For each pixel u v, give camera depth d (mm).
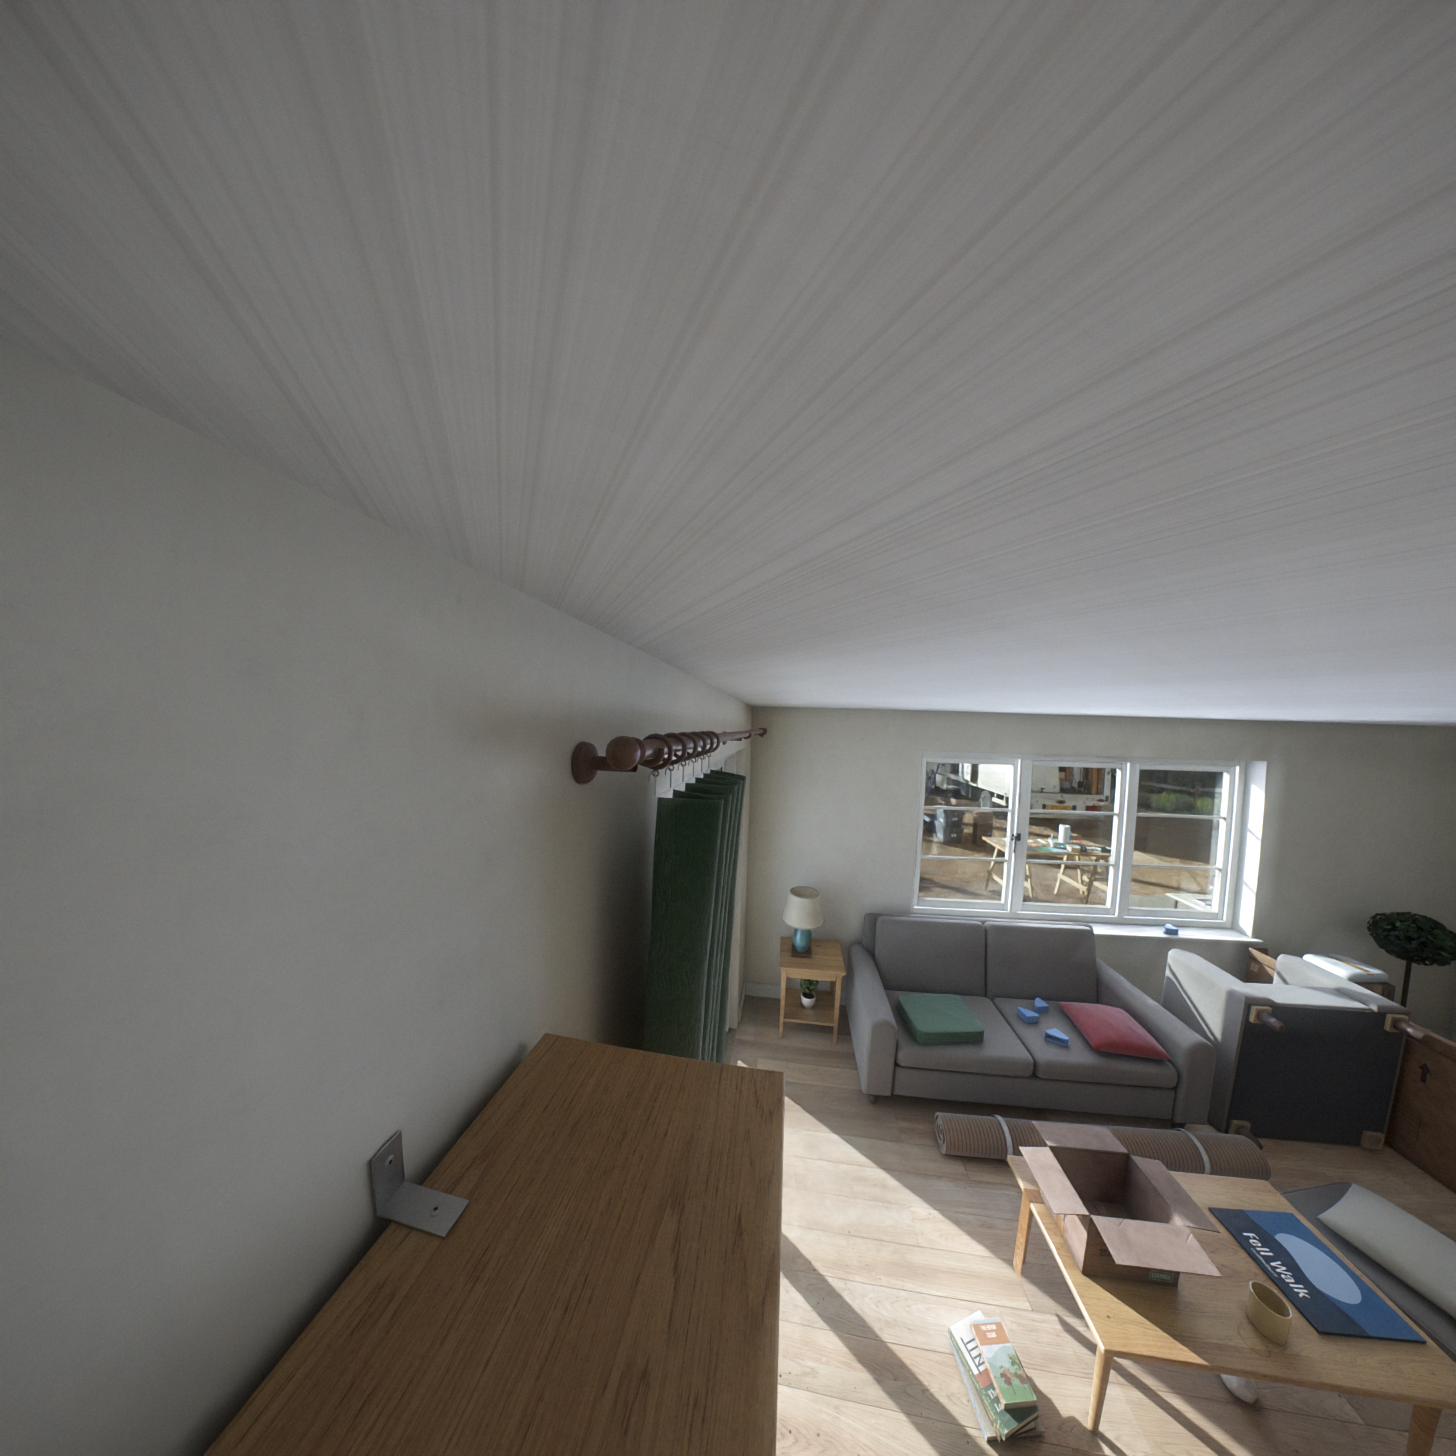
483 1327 216
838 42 69
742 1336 218
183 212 94
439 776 335
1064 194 90
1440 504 193
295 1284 218
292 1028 224
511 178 91
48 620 139
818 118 80
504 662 413
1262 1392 1080
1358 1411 1030
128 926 161
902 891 2965
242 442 184
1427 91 67
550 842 507
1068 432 171
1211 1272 977
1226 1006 1934
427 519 269
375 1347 204
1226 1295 1054
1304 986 1945
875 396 160
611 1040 692
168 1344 167
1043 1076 1975
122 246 101
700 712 1353
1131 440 172
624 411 173
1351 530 226
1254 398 142
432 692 325
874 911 3000
